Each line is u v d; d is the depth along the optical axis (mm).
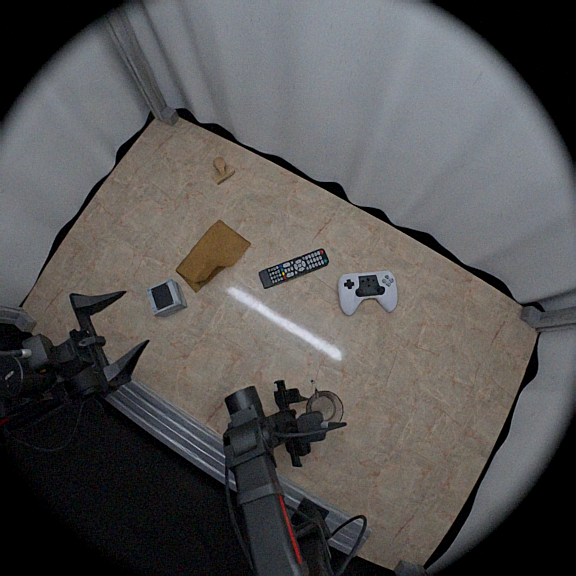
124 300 752
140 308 747
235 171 820
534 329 718
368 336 724
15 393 340
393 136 527
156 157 835
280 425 510
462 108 401
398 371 706
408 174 609
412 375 704
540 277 618
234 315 740
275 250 772
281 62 517
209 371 714
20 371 345
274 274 738
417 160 559
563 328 622
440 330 724
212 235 766
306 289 750
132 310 747
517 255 621
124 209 804
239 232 784
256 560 278
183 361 719
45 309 751
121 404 663
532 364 1261
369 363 712
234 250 757
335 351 719
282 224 786
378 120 503
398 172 624
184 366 717
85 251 781
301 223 786
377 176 657
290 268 740
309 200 799
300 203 798
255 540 296
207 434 647
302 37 434
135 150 843
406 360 711
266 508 322
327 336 726
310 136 660
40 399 409
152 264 770
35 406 417
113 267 770
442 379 700
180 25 542
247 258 769
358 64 446
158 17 526
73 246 785
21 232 669
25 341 336
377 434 678
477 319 727
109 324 740
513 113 364
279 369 712
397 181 652
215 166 750
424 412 685
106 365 421
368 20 365
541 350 692
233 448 397
